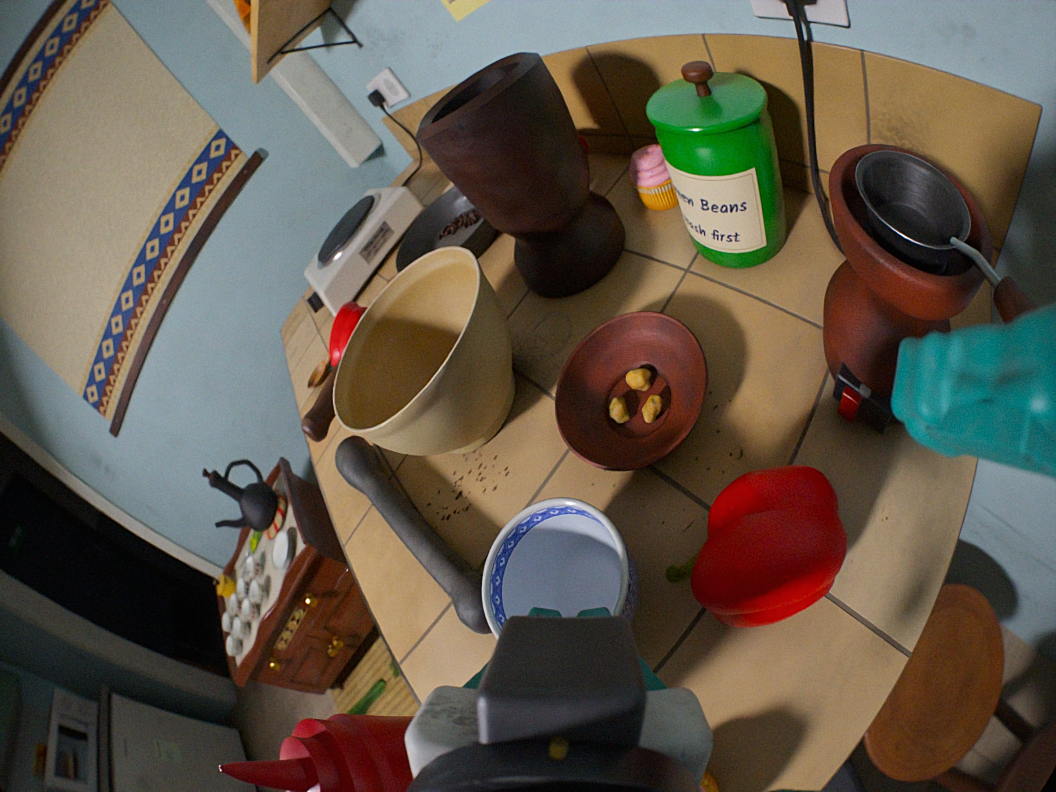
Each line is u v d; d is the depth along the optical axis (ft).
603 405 0.984
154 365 2.785
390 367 1.272
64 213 1.452
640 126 1.305
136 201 2.095
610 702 0.180
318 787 0.236
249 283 3.318
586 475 0.947
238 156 2.725
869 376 0.542
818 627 0.492
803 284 0.835
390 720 0.398
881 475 0.538
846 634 0.445
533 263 1.235
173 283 2.676
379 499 1.112
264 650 2.741
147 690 3.086
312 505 3.594
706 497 0.764
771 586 0.434
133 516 2.857
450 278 1.196
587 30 1.063
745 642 0.568
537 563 0.797
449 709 0.251
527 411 1.137
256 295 3.413
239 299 3.297
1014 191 0.241
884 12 0.302
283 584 2.698
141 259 2.348
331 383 1.262
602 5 0.921
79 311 1.913
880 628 0.400
